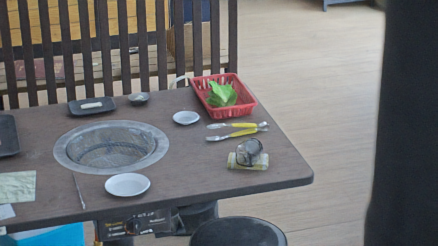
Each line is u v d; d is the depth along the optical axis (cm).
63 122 321.0
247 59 563.4
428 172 72.2
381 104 74.7
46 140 308.5
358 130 473.9
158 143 305.5
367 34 601.5
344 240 381.3
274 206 406.2
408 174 73.4
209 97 336.7
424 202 73.5
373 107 499.2
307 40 592.3
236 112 322.0
